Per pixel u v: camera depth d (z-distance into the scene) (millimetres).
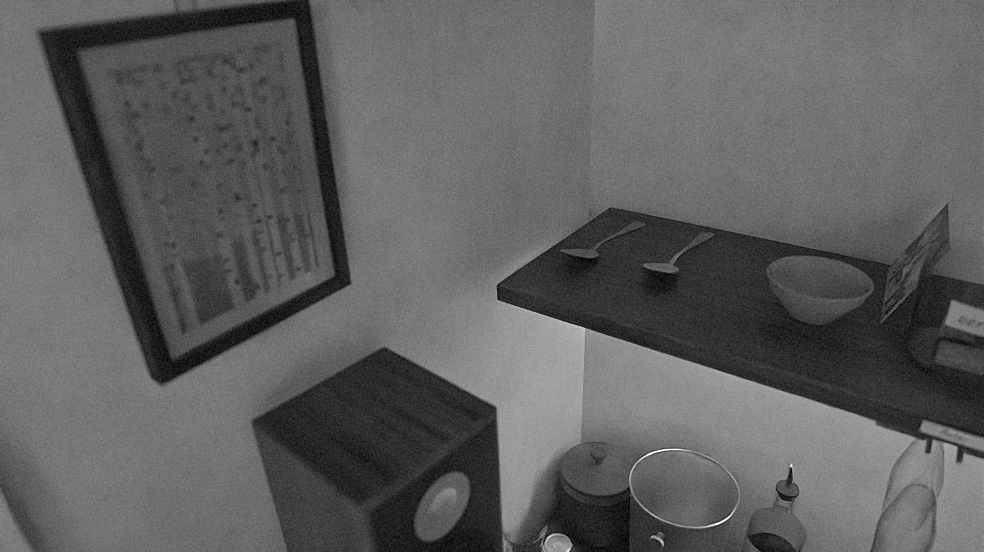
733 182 892
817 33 758
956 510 881
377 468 480
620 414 1188
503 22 750
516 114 818
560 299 760
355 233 642
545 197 929
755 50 807
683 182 936
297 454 497
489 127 779
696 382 1061
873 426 908
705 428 1086
